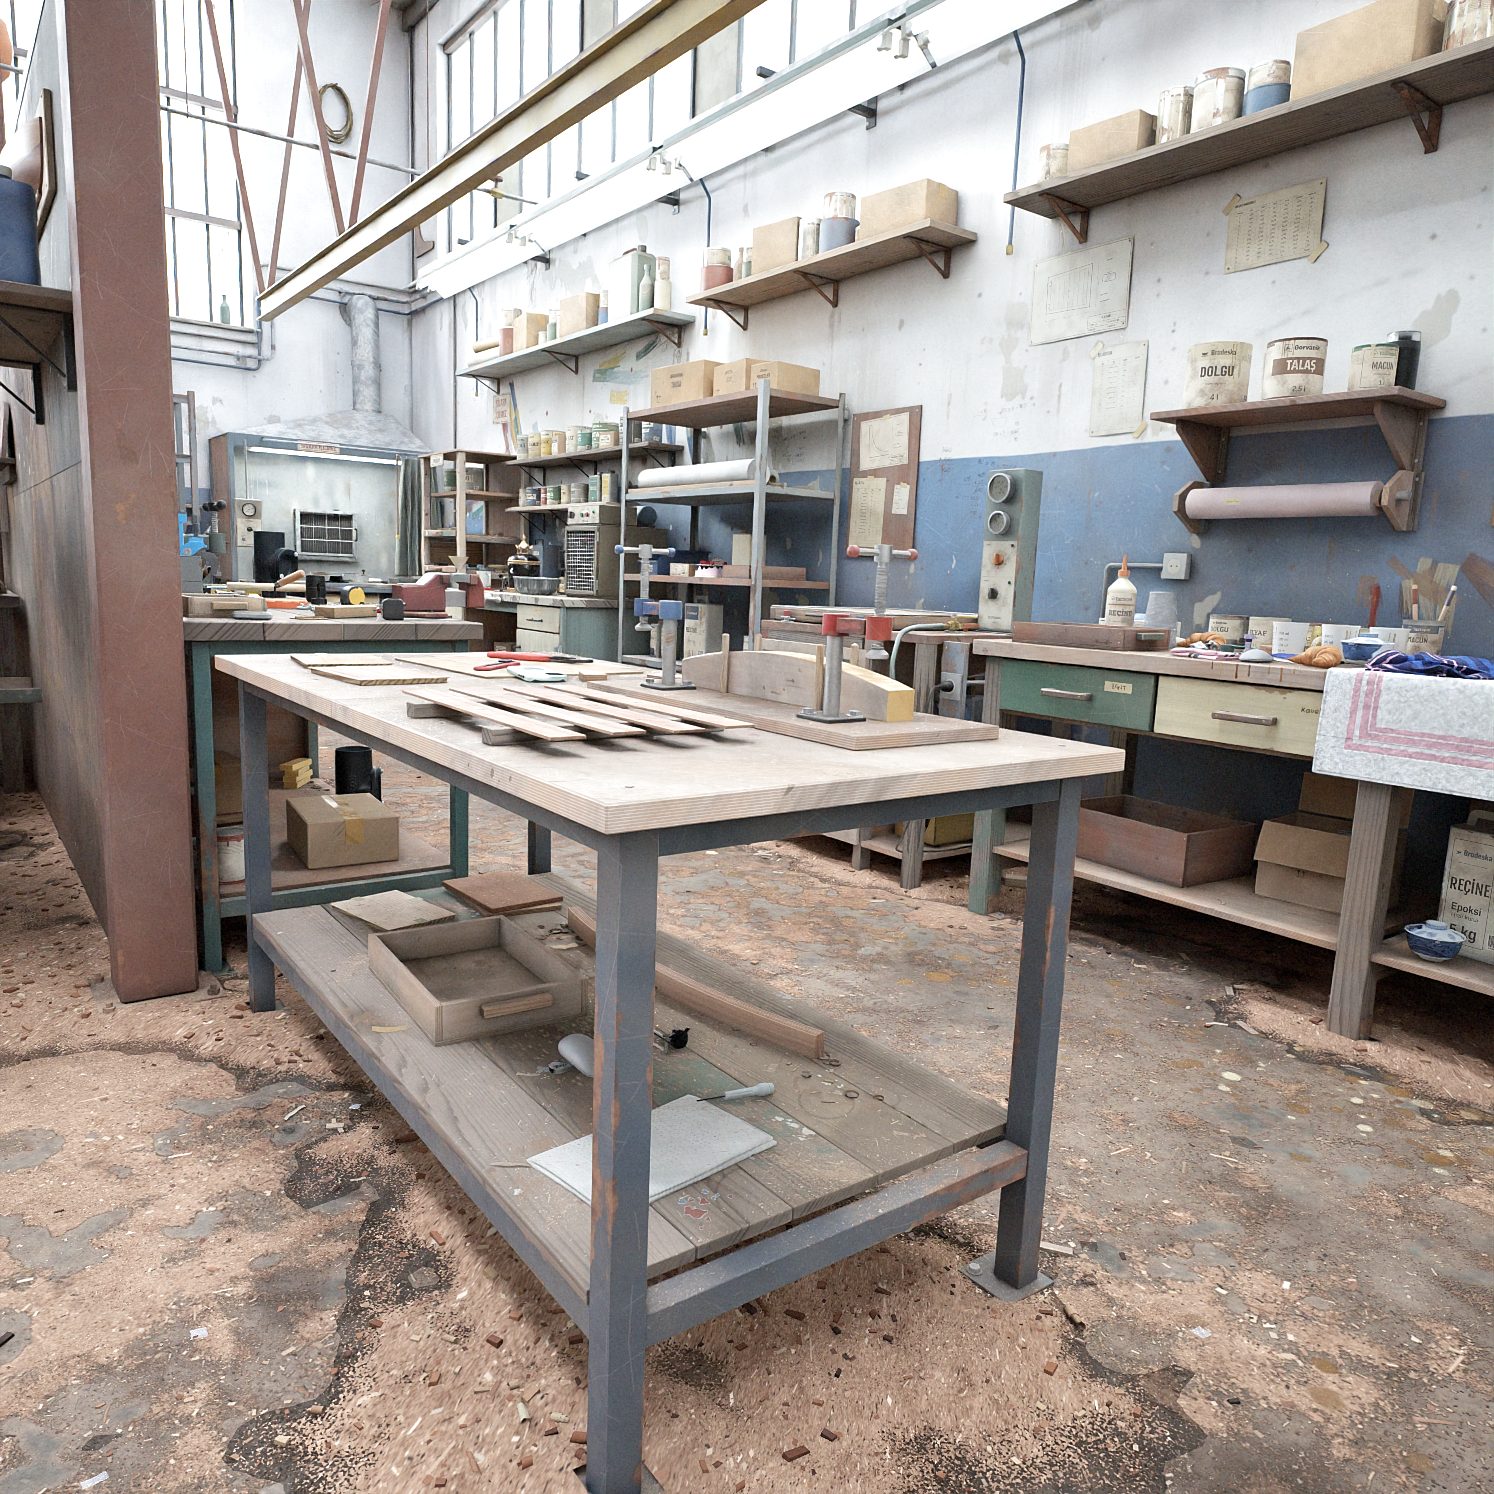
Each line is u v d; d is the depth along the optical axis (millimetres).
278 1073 2165
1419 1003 2771
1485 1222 1810
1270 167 3312
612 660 5888
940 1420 1325
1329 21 2939
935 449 4475
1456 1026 2621
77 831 3276
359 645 2752
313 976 2040
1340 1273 1657
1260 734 2627
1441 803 3048
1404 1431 1346
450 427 8503
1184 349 3574
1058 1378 1401
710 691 1822
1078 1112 2135
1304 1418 1361
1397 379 2963
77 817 3248
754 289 5075
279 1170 1822
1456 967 2406
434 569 7413
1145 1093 2227
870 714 1541
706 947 2997
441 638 2840
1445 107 2930
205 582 7895
